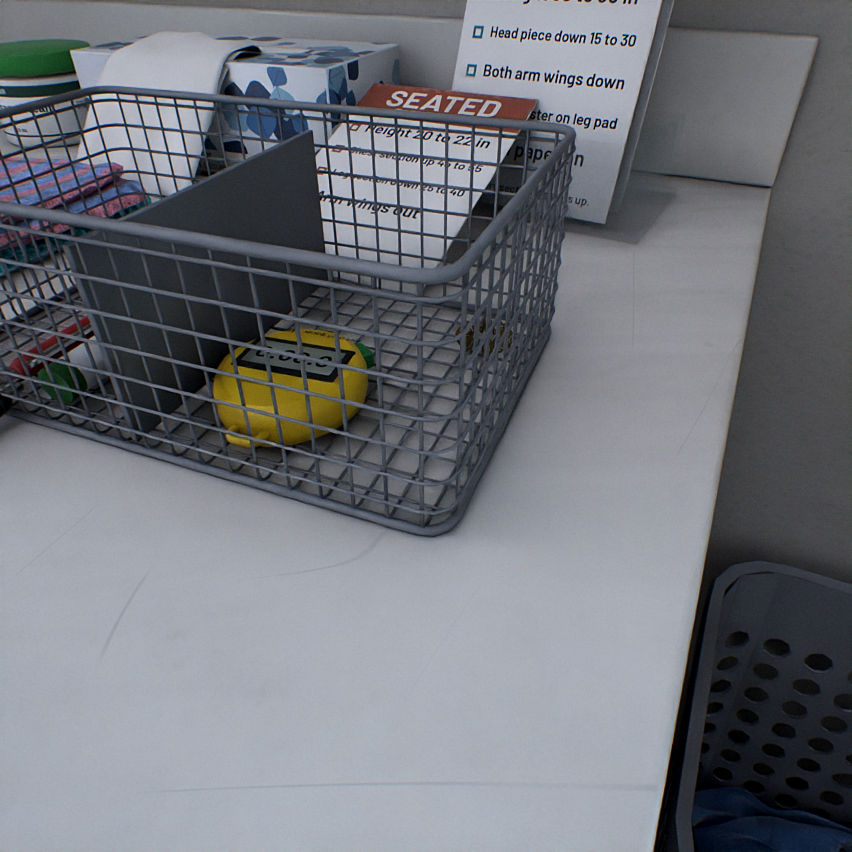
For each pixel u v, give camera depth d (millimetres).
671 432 260
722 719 792
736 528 703
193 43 480
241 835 146
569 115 418
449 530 217
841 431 594
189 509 227
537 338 298
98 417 270
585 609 193
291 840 145
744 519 693
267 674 177
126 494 234
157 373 252
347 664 179
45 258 398
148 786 154
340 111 304
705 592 773
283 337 278
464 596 197
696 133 495
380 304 349
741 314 337
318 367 258
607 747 161
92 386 277
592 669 178
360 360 266
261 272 175
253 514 225
